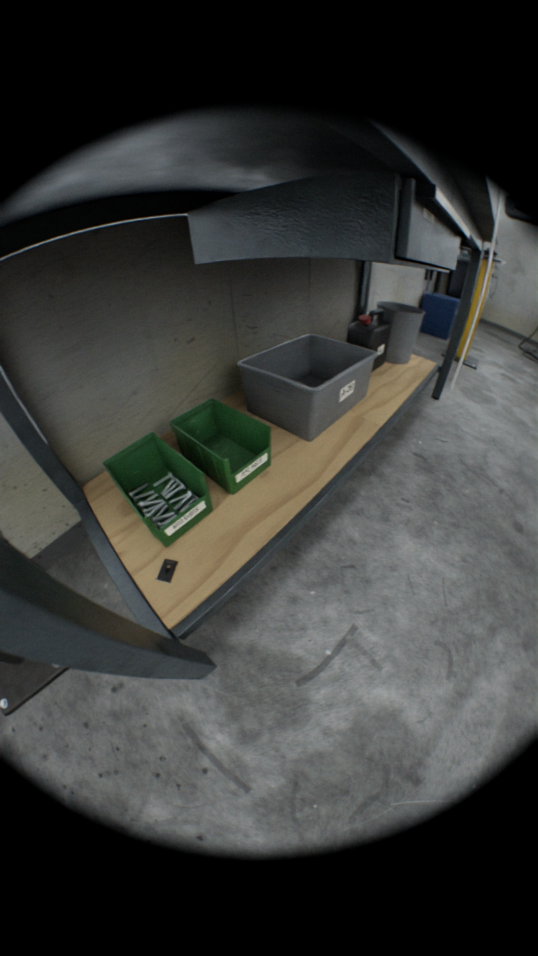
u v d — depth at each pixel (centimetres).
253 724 44.4
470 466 91.6
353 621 59.1
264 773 36.3
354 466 69.5
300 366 97.0
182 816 28.2
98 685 49.2
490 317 279.8
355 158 23.2
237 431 71.5
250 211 34.5
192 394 86.6
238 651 56.4
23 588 11.5
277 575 69.7
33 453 50.3
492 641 48.0
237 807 30.6
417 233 25.1
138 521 59.2
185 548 53.8
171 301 62.7
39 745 34.5
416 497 83.7
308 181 25.0
